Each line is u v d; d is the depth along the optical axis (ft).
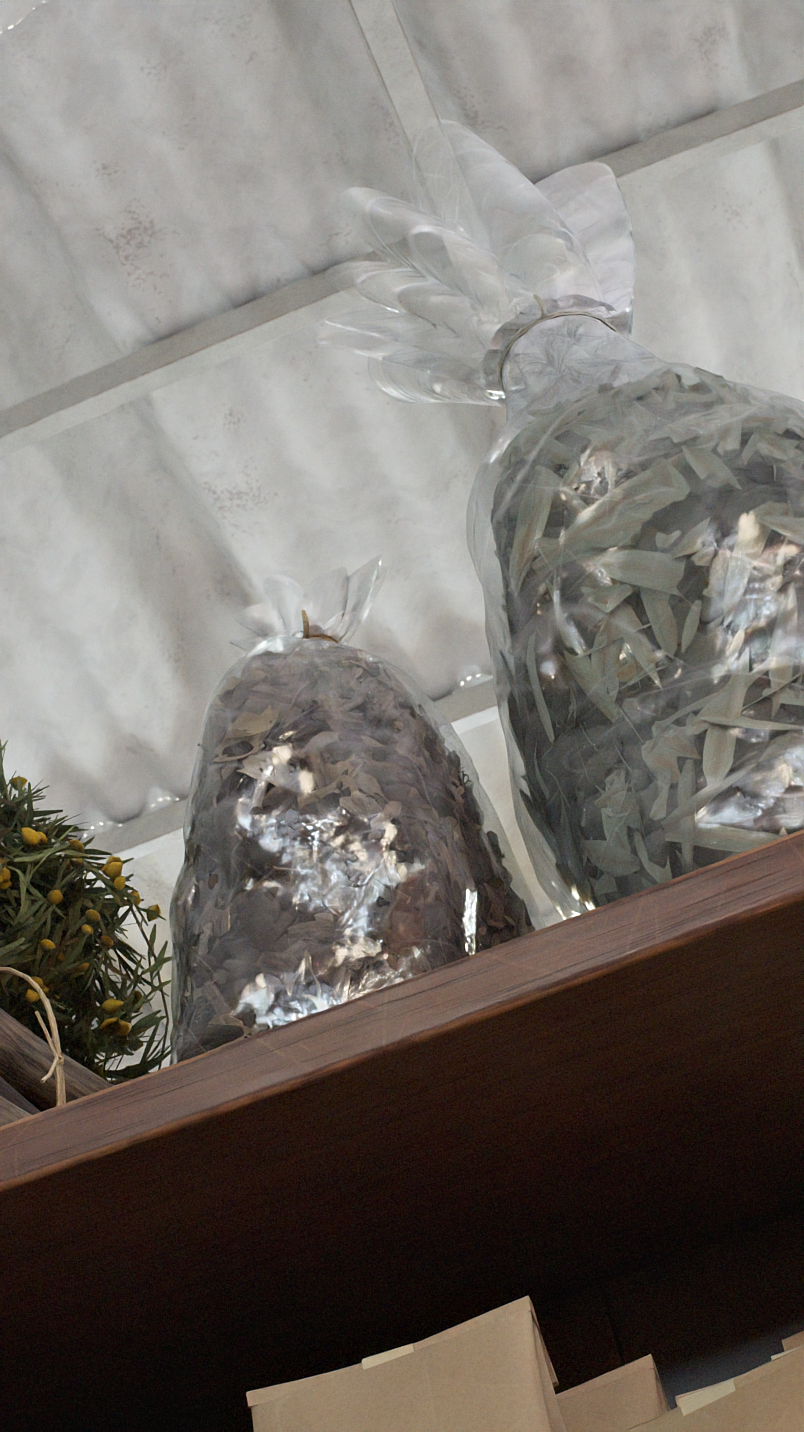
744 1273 3.130
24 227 11.946
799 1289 3.081
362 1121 2.561
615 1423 2.554
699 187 11.802
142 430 13.047
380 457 12.796
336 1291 2.992
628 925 2.414
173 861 14.854
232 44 10.688
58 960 3.338
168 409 12.335
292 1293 2.962
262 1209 2.706
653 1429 2.201
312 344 12.187
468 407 13.125
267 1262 2.851
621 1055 2.575
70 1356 2.984
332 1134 2.572
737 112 11.274
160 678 13.769
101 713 13.894
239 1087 2.465
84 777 14.183
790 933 2.422
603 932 2.420
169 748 14.061
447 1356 2.334
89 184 11.098
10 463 12.347
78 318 12.422
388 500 13.066
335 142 11.439
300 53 11.075
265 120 11.022
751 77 11.617
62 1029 3.370
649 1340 3.117
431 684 14.037
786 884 2.371
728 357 12.711
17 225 11.929
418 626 13.705
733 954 2.431
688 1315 3.120
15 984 3.266
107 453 13.128
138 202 11.336
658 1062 2.615
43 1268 2.713
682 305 12.267
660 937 2.388
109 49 10.585
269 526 12.909
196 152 11.133
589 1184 2.879
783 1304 3.076
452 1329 2.373
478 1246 2.971
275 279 11.829
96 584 13.125
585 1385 2.645
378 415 12.491
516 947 2.451
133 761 14.241
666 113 11.472
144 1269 2.783
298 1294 2.970
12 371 12.199
